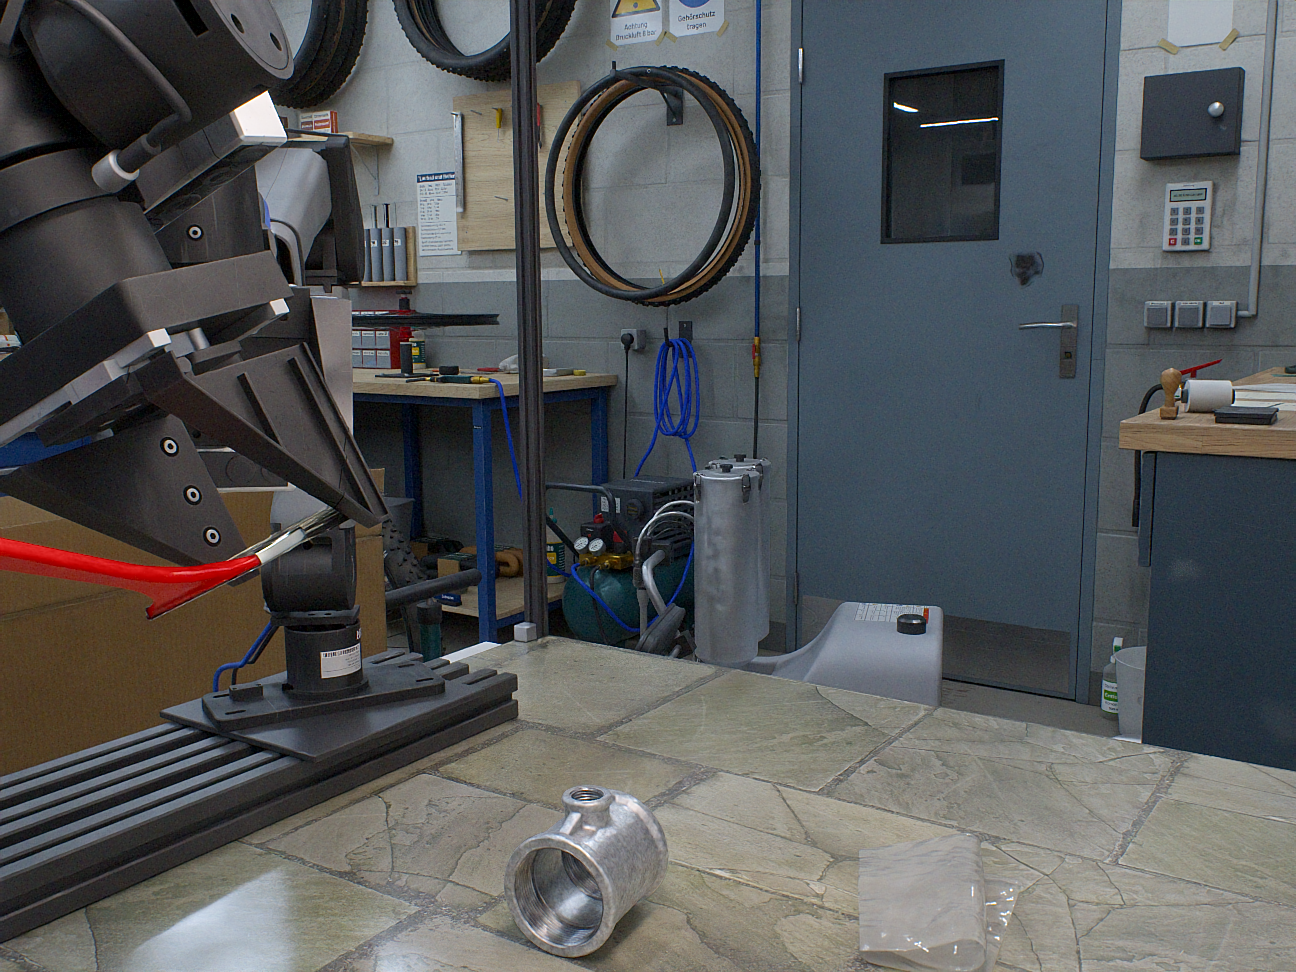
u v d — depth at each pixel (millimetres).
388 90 4550
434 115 4438
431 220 4507
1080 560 3352
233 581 488
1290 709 1644
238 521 1572
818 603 3821
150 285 388
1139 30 3093
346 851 839
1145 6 3078
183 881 797
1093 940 715
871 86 3508
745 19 3698
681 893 775
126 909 760
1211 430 1644
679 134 3878
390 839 857
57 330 397
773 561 3889
